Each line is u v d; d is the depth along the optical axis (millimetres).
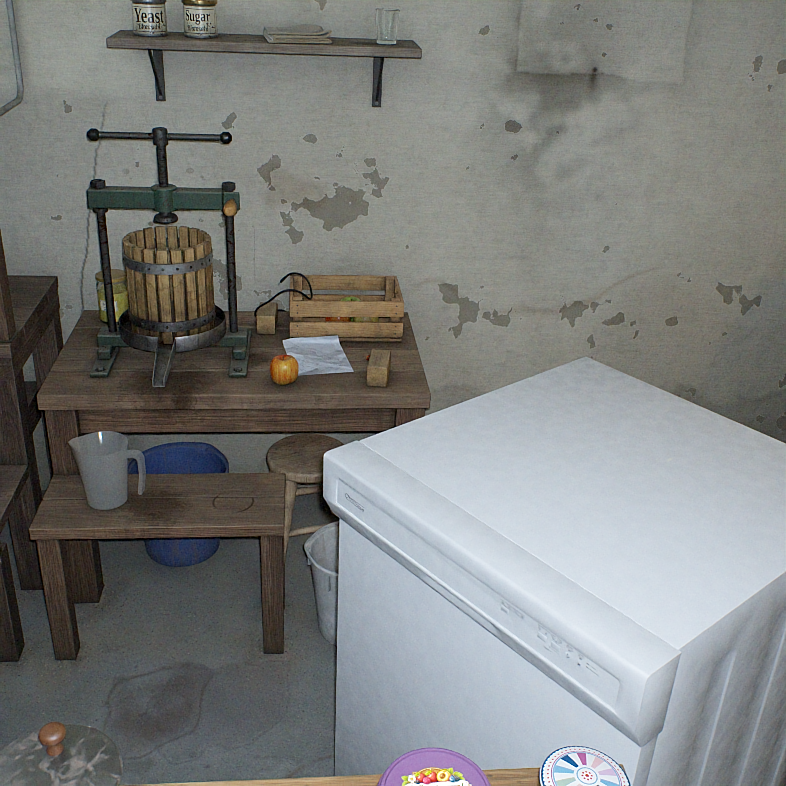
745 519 1327
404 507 1324
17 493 2178
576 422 1571
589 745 1191
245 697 2146
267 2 2304
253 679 2199
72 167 2445
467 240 2631
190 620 2374
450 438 1504
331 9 2324
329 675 2221
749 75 2490
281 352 2390
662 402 1653
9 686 2146
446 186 2556
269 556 2141
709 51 2453
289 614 2411
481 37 2385
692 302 2784
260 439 2867
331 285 2593
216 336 2264
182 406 2168
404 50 2202
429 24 2359
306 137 2462
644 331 2815
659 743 1154
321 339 2451
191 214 2529
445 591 1321
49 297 2461
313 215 2560
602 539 1269
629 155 2561
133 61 2339
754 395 2952
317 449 2592
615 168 2574
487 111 2472
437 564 1298
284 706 2127
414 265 2651
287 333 2502
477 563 1221
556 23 2387
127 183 2476
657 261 2714
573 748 936
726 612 1141
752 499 1376
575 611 1133
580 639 1105
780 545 1273
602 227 2650
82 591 2396
